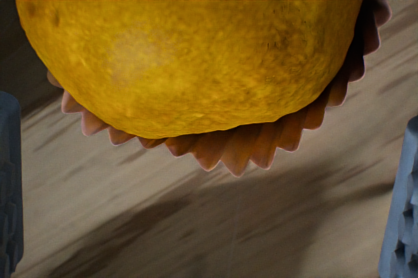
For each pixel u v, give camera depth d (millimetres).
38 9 126
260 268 162
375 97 151
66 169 173
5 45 174
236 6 117
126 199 169
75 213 173
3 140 90
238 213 162
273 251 161
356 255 156
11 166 91
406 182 96
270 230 160
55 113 172
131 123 130
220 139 147
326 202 156
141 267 170
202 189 164
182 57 119
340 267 157
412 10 148
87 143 170
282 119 147
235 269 163
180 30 117
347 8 127
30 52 172
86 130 149
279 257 160
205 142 145
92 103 130
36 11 126
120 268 171
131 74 122
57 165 173
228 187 162
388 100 151
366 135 153
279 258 160
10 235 94
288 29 121
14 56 173
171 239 167
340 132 154
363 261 155
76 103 150
